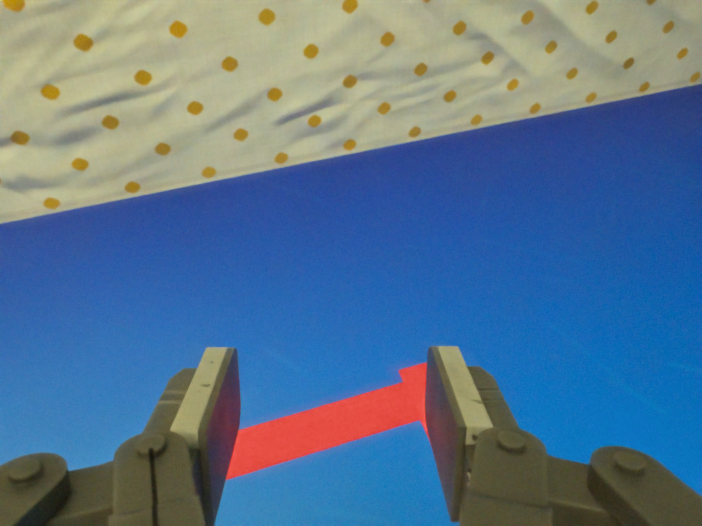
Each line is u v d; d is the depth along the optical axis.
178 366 0.394
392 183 0.522
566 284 0.445
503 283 0.445
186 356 0.399
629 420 0.371
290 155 0.529
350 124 0.527
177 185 0.513
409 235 0.479
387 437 0.361
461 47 0.508
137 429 0.363
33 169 0.460
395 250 0.467
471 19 0.493
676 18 0.564
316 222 0.488
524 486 0.096
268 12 0.434
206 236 0.475
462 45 0.507
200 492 0.114
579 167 0.540
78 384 0.384
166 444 0.105
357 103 0.514
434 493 0.339
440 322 0.420
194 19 0.420
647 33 0.565
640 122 0.589
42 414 0.369
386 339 0.410
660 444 0.360
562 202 0.507
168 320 0.419
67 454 0.352
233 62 0.452
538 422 0.369
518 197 0.511
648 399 0.381
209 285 0.441
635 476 0.099
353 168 0.535
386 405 0.376
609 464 0.101
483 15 0.494
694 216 0.497
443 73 0.521
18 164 0.453
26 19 0.386
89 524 0.097
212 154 0.502
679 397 0.382
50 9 0.386
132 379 0.387
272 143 0.514
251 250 0.466
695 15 0.569
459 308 0.429
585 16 0.528
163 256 0.460
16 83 0.411
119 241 0.471
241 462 0.350
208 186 0.517
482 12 0.491
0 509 0.090
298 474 0.345
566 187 0.521
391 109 0.530
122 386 0.383
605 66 0.577
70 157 0.463
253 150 0.513
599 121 0.589
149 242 0.470
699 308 0.431
